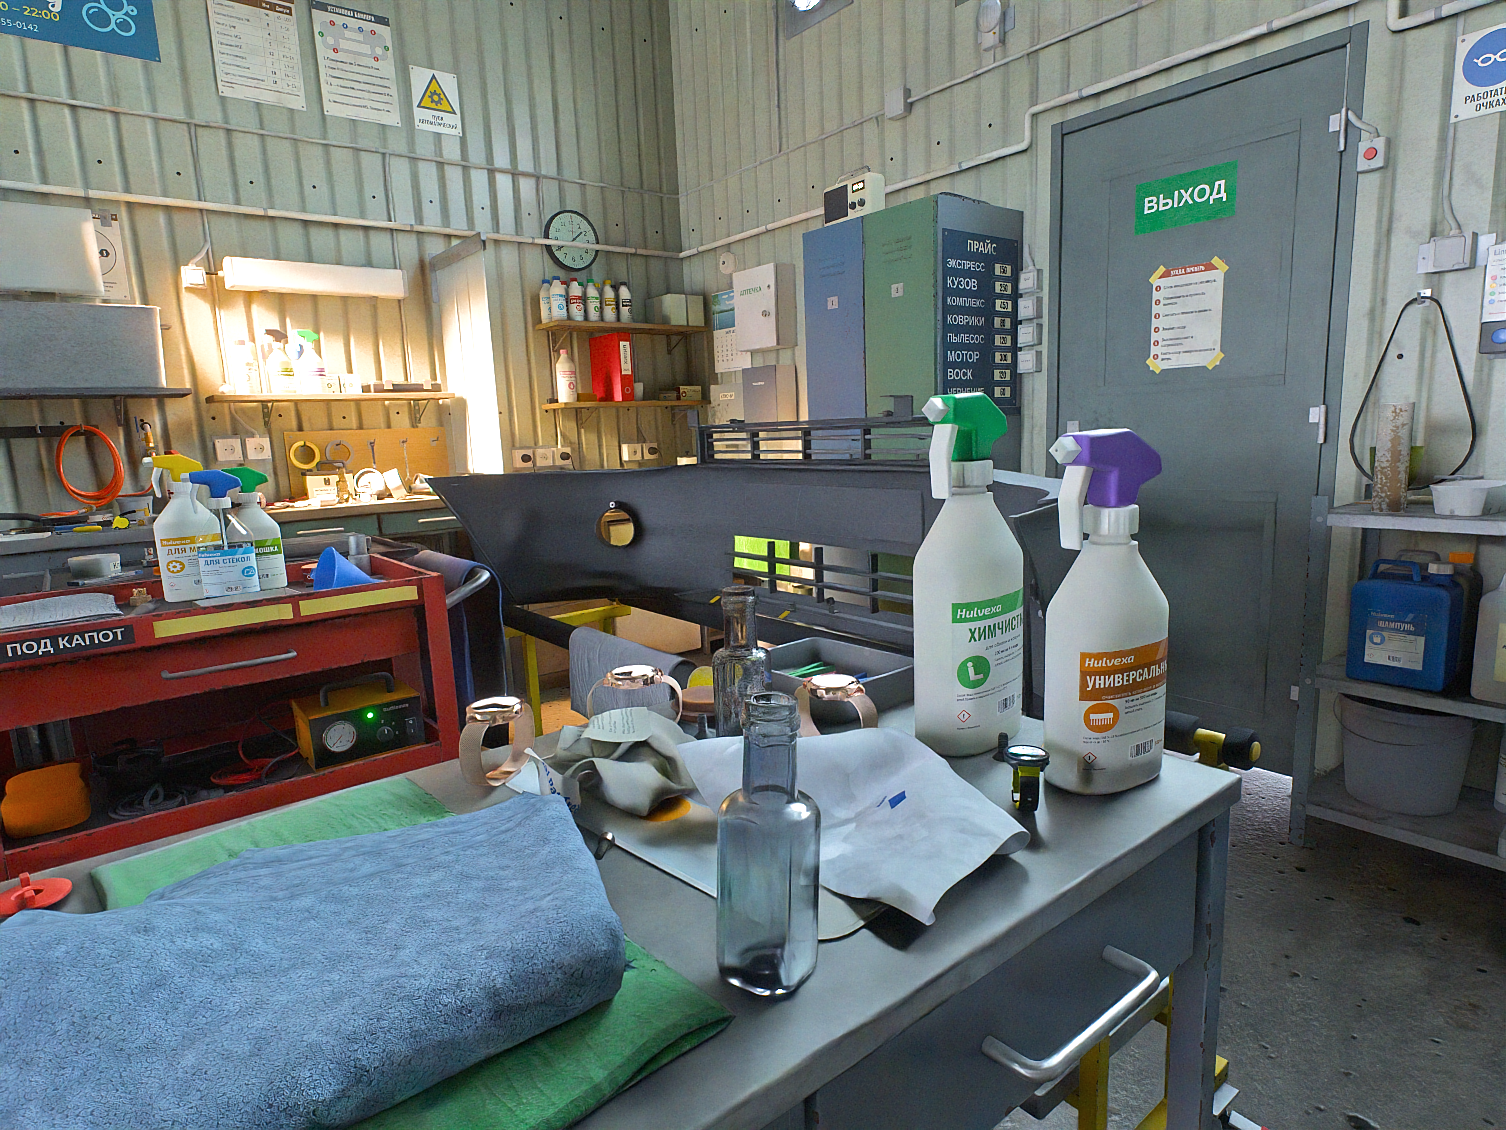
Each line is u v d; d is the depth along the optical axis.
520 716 0.647
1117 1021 0.471
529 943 0.363
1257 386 2.478
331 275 3.445
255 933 0.389
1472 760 2.207
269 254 3.386
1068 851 0.516
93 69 2.998
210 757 1.690
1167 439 2.703
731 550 1.976
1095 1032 0.460
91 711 1.313
